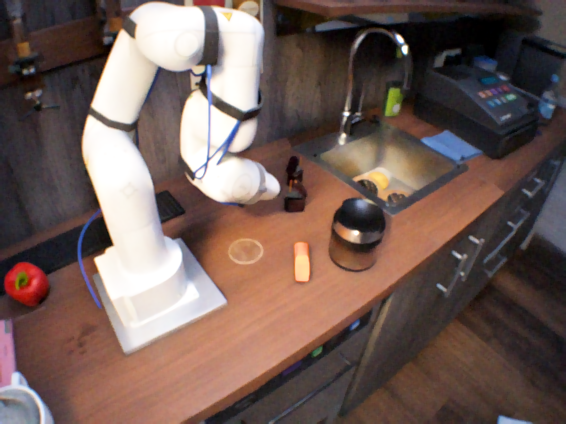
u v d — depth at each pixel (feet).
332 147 3.549
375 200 2.919
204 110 1.719
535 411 4.170
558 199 5.723
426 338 4.477
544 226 6.136
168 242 2.104
